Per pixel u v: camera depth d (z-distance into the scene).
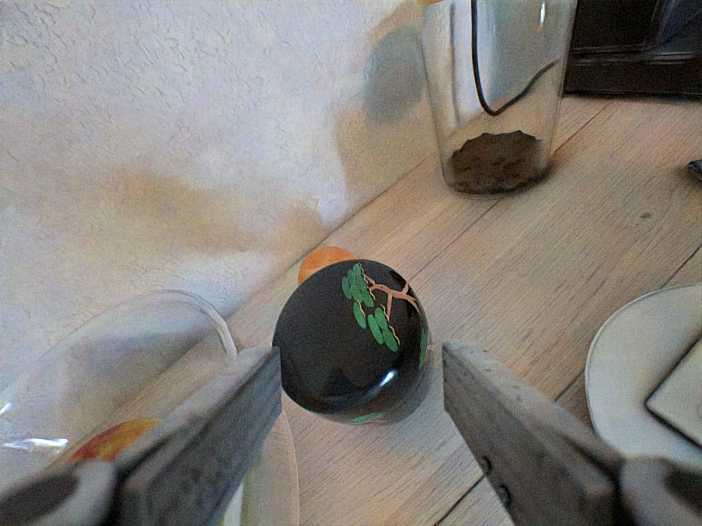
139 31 0.166
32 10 0.142
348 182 0.304
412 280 0.224
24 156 0.166
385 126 0.293
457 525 0.128
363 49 0.241
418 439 0.155
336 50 0.230
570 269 0.178
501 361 0.162
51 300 0.211
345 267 0.148
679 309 0.132
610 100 0.259
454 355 0.081
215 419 0.055
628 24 0.217
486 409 0.061
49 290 0.207
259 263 0.295
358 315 0.122
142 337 0.266
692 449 0.108
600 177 0.212
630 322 0.136
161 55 0.176
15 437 0.249
